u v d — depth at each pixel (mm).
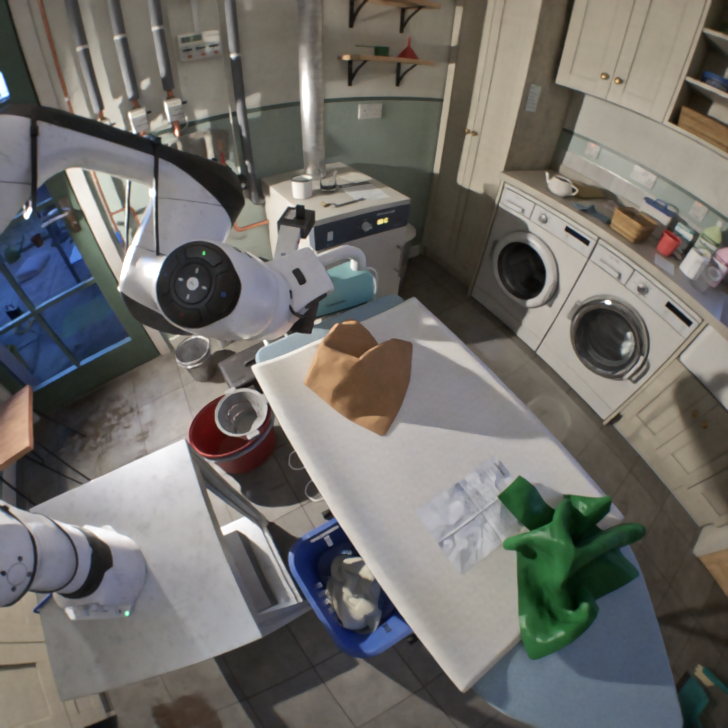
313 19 780
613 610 347
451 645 339
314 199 1198
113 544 413
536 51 962
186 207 253
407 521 462
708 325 872
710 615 809
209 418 1310
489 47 1095
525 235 1515
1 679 337
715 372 882
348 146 1504
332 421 567
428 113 1563
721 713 473
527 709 271
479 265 1954
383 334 698
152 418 1497
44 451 1297
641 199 1266
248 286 241
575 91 1239
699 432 1019
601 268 1252
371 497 484
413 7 955
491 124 1380
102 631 358
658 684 249
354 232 1212
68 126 137
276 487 1333
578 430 1533
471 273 2077
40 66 501
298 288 362
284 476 1366
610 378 1390
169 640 377
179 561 468
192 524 514
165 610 409
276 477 1361
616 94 910
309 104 1060
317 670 874
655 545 1102
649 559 1064
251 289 246
